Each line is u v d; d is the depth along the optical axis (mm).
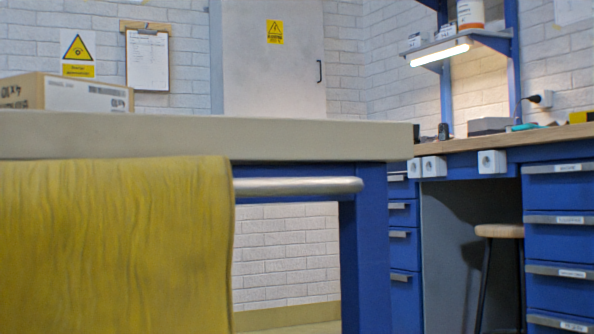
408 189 2574
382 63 3854
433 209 2559
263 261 3648
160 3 3452
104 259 459
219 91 3430
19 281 435
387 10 3805
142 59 3352
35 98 591
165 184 498
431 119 3459
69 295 453
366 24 4001
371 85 3958
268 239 3668
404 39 3662
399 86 3707
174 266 488
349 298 681
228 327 507
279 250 3696
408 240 2576
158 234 483
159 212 488
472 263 2636
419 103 3548
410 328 2566
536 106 2759
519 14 2906
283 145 610
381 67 3863
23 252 433
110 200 473
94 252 456
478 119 2714
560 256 1920
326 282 3823
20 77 604
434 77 3434
